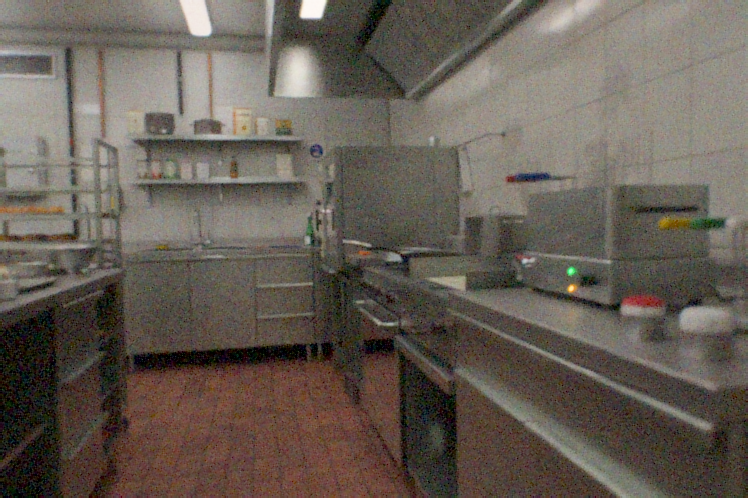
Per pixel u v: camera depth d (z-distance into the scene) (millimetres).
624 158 1904
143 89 4818
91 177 4762
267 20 3406
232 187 4990
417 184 3442
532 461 1117
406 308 2053
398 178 3418
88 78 4733
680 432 679
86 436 1954
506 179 1373
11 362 1719
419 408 2172
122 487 2417
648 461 778
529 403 1122
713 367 713
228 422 3182
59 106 4699
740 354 776
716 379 662
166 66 4846
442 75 3654
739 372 689
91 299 2030
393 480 2427
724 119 1493
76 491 1888
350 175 3362
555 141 2341
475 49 3109
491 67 2950
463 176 3400
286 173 4903
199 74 4899
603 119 2013
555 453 974
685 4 1615
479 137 2918
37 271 2099
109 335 2477
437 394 2184
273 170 5052
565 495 997
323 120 5118
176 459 2694
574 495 968
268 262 4403
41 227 4710
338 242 3365
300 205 5110
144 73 4814
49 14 4360
